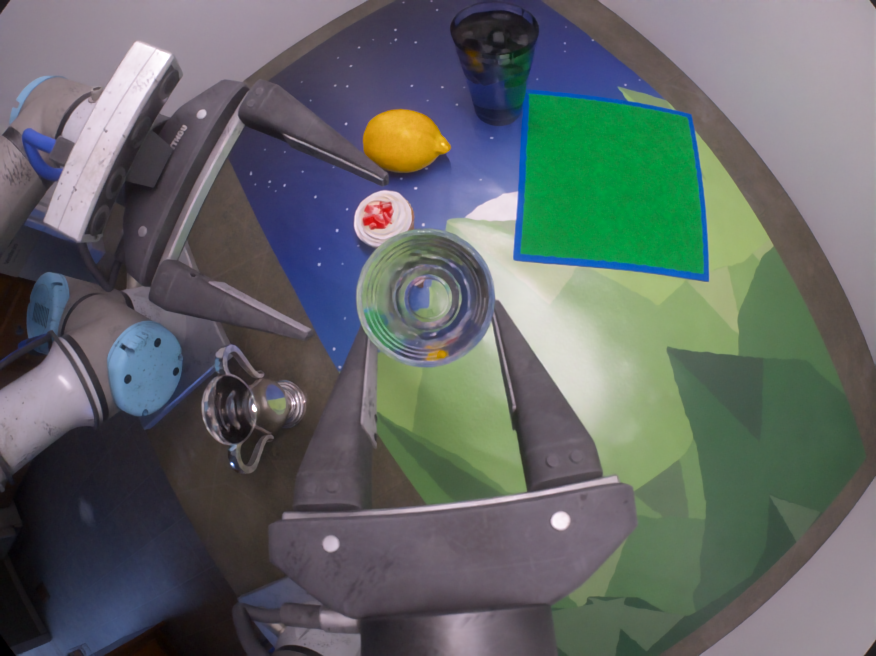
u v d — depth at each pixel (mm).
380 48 513
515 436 424
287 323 192
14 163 134
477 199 462
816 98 263
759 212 410
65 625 1361
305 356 468
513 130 467
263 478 458
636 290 424
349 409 153
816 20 190
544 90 468
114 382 269
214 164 186
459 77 487
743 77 351
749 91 358
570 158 450
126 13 301
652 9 402
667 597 369
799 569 336
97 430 1416
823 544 332
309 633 351
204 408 353
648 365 412
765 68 308
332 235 481
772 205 407
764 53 293
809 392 371
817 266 387
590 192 441
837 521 333
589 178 444
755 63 317
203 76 486
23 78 245
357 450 141
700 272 412
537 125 461
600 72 462
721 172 423
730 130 427
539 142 457
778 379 382
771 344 389
